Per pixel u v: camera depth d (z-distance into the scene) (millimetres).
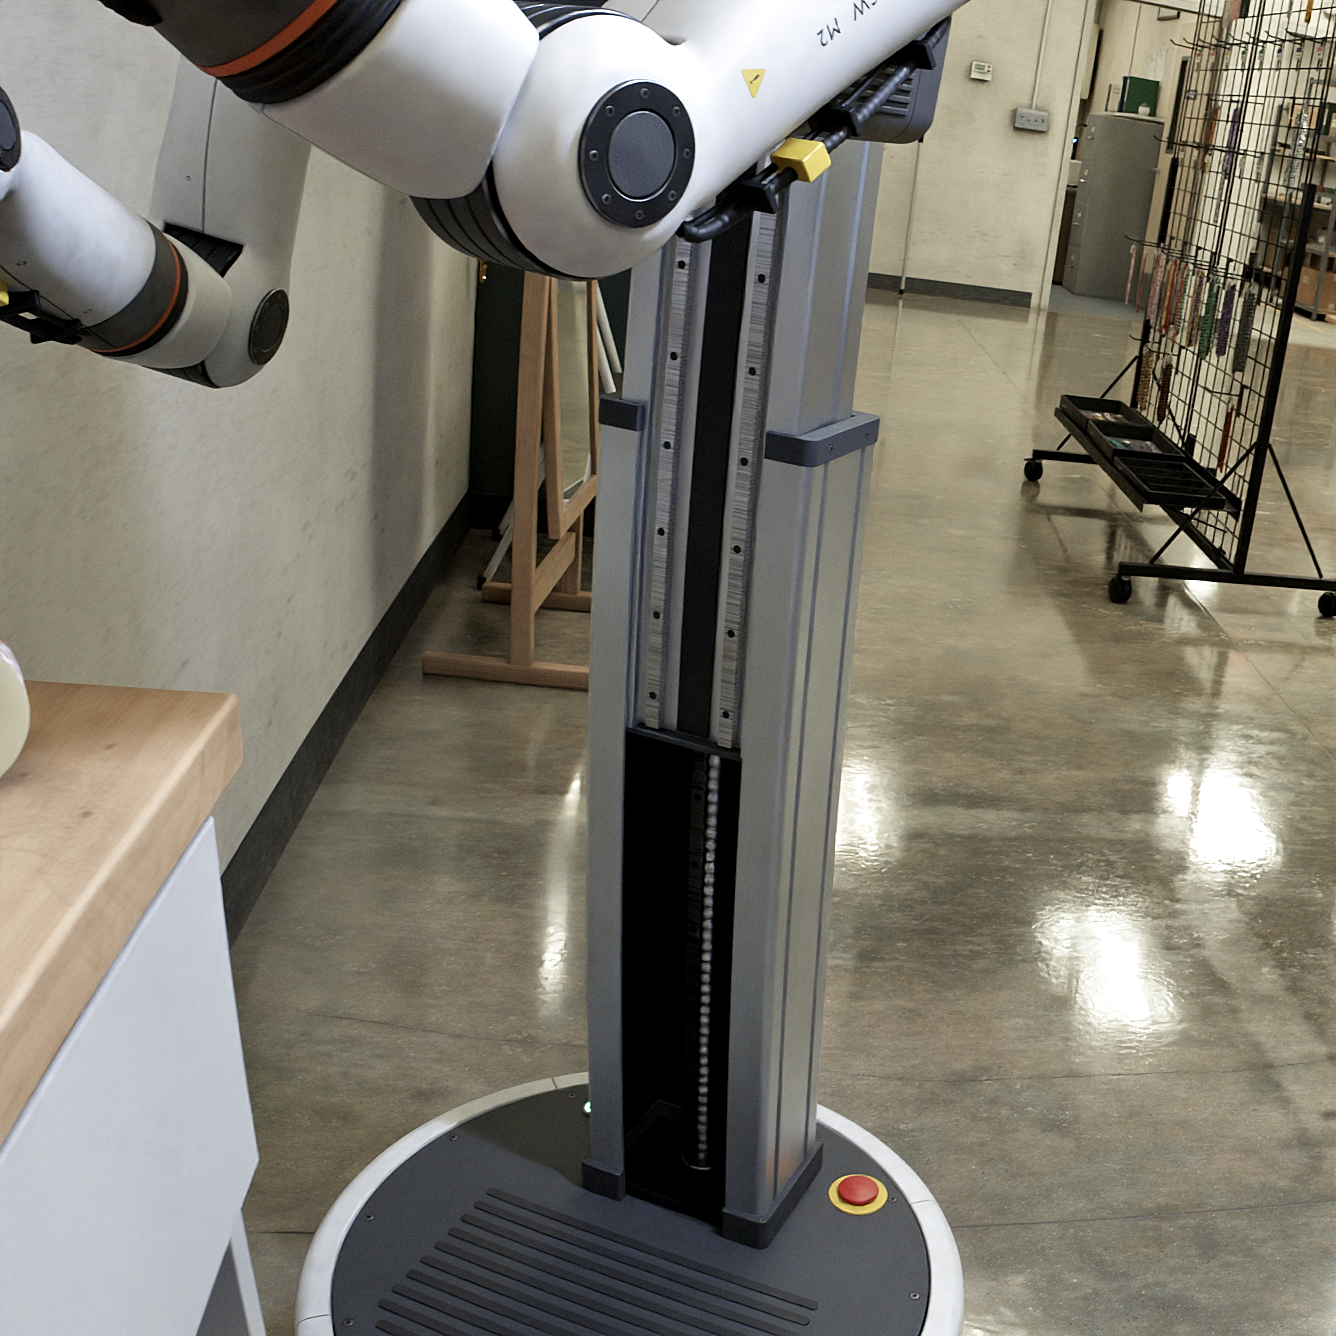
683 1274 1050
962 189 8911
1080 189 10610
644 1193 1113
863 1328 1040
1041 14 8671
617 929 1033
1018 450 5216
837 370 948
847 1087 1706
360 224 2097
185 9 325
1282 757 2947
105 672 1267
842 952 1984
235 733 474
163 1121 404
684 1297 1027
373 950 1743
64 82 1043
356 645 2320
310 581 2009
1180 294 4303
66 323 616
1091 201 10329
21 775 392
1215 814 2636
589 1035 1069
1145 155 10328
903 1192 1194
